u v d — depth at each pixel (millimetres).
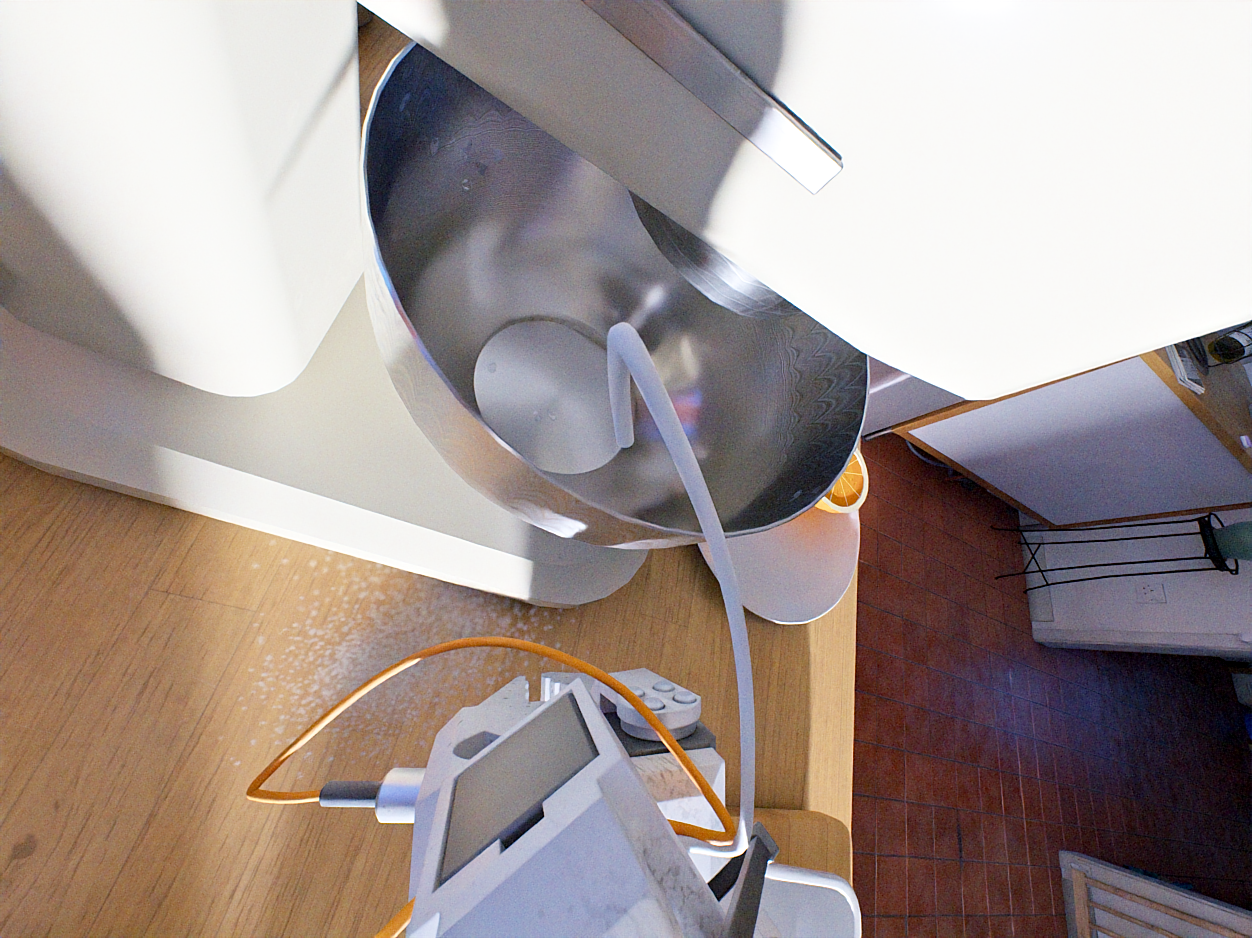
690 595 355
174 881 195
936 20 57
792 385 256
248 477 212
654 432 297
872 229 83
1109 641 2089
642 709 104
